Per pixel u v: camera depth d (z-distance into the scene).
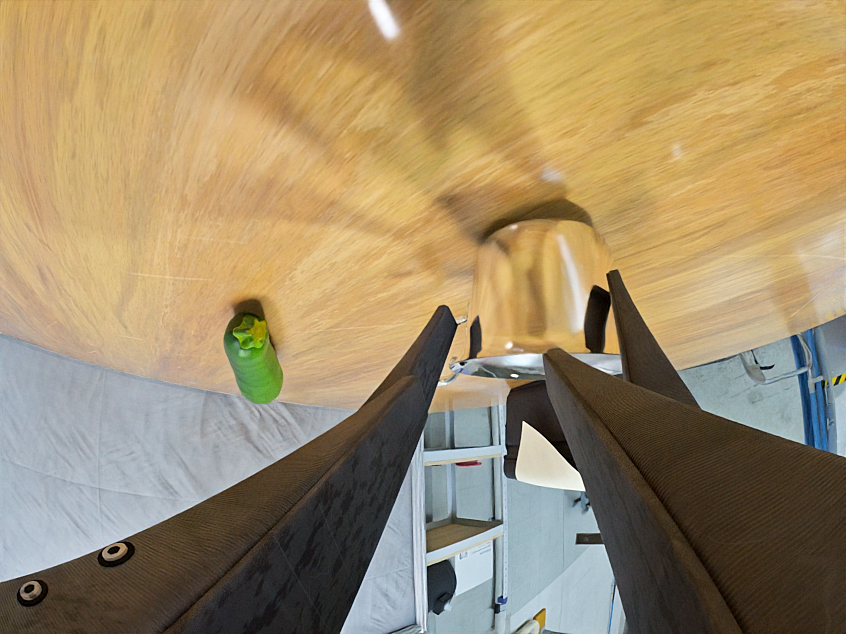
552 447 0.419
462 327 0.268
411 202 0.127
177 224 0.125
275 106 0.080
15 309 0.193
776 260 0.154
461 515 1.918
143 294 0.189
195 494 0.561
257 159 0.099
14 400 0.293
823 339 1.057
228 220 0.128
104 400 0.471
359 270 0.177
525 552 2.302
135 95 0.061
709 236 0.139
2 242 0.092
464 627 1.613
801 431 2.898
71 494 0.340
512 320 0.111
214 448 0.635
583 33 0.059
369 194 0.121
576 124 0.089
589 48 0.063
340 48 0.066
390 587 0.818
